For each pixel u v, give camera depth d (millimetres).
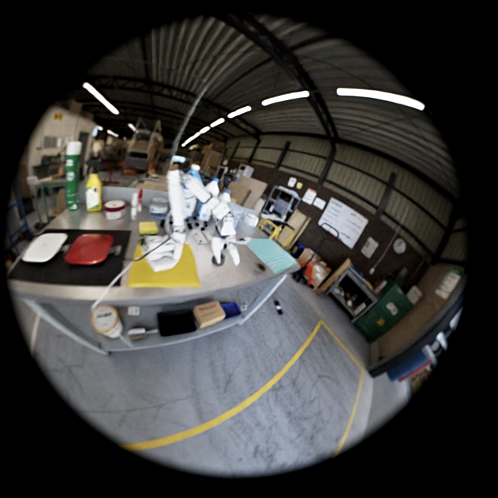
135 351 475
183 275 323
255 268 464
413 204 778
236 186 4152
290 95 1092
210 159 6830
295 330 1191
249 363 743
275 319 1272
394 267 1209
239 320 944
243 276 430
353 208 2048
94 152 3673
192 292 295
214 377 564
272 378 638
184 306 857
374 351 782
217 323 849
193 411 279
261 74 970
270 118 2806
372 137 1023
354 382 461
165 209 533
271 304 1470
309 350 955
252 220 892
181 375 493
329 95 823
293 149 3336
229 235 339
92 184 253
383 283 1147
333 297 2169
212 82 1491
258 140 4455
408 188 812
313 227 2957
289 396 474
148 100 2124
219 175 7051
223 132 6025
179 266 343
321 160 2643
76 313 336
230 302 1080
